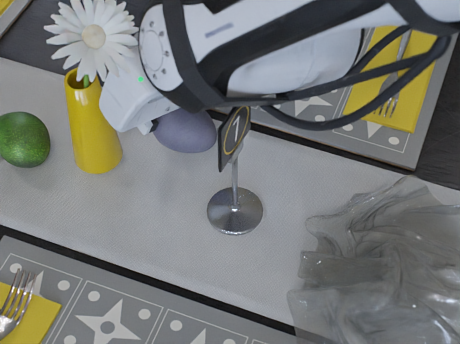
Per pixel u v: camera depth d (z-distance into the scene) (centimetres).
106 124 78.7
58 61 93.8
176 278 75.5
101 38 64.9
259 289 74.7
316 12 43.5
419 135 85.8
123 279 75.1
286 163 84.0
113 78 71.2
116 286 74.6
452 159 84.3
